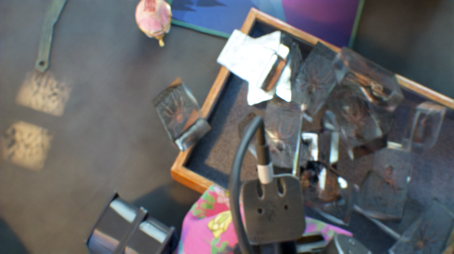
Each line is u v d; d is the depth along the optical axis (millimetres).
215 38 1119
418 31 1111
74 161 1076
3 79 1112
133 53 1117
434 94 1051
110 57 1116
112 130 1086
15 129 1091
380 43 1108
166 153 1075
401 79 1058
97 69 1112
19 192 1067
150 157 1074
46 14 1135
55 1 1141
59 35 1128
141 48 1118
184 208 1053
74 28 1130
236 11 1127
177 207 1054
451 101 1048
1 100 1104
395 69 1097
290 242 734
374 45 1107
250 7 1128
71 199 1062
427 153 1056
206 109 1057
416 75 1093
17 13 1139
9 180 1072
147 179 1066
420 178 1047
